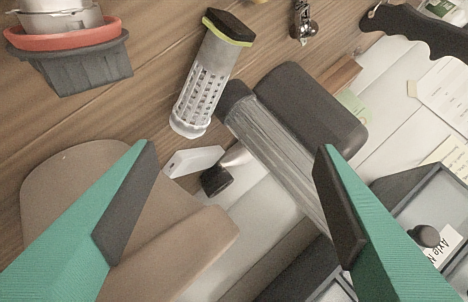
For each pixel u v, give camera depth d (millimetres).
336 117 228
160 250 97
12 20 76
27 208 117
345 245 51
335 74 403
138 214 62
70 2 61
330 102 236
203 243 108
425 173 294
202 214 120
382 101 494
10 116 98
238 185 431
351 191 55
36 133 113
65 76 66
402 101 493
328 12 235
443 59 518
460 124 473
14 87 91
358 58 502
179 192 139
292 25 202
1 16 73
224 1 131
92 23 66
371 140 471
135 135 169
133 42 111
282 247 418
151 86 142
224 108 196
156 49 124
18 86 92
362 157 461
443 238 265
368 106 492
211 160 298
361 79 488
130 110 146
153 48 122
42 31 61
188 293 400
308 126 228
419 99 491
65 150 129
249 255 415
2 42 78
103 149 136
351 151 219
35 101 101
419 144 466
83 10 63
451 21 452
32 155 121
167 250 98
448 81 502
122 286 88
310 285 275
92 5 67
